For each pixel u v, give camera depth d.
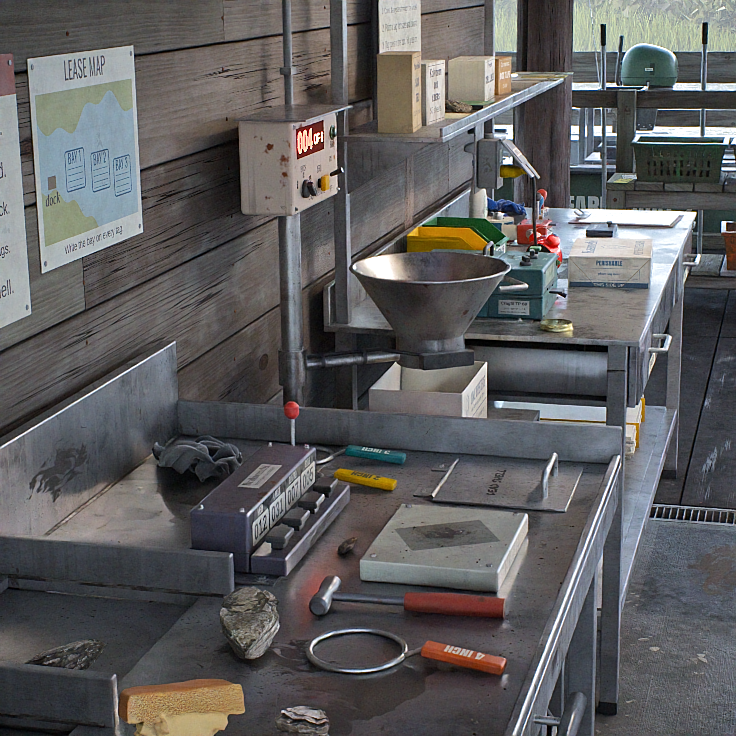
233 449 2.433
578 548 2.031
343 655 1.768
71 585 1.988
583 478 2.361
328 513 2.151
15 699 1.632
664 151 7.492
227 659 1.762
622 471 3.395
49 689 1.617
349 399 3.522
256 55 3.043
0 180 2.085
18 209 2.137
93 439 2.292
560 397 3.459
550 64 7.106
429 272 3.216
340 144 3.391
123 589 1.969
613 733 3.455
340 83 3.358
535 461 2.445
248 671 1.731
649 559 4.455
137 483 2.368
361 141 3.367
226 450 2.414
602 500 2.213
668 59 12.197
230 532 1.988
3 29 2.075
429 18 4.433
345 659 1.758
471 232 4.122
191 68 2.722
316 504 2.124
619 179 7.638
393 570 1.963
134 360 2.455
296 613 1.884
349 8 3.648
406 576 1.960
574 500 2.265
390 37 3.792
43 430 2.135
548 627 1.791
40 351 2.227
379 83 3.399
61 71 2.240
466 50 4.945
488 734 1.582
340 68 3.350
